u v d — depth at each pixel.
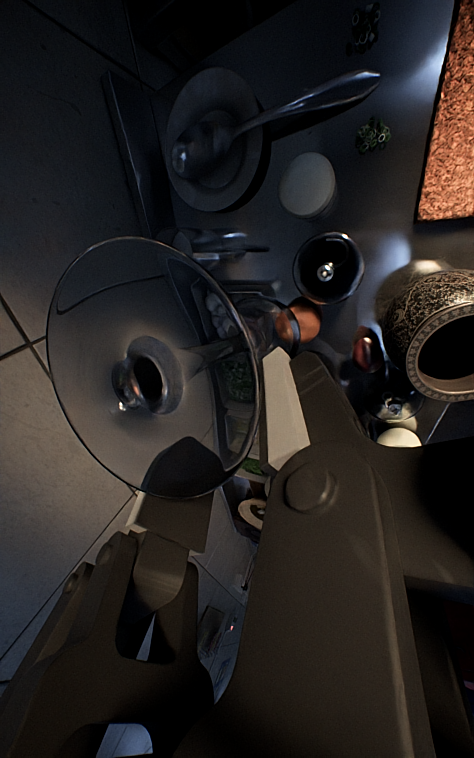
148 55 0.230
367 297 0.279
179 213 0.315
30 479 0.223
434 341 0.263
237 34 0.376
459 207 0.176
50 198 0.189
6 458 0.199
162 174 0.279
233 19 0.354
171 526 0.053
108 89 0.191
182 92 0.203
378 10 0.127
